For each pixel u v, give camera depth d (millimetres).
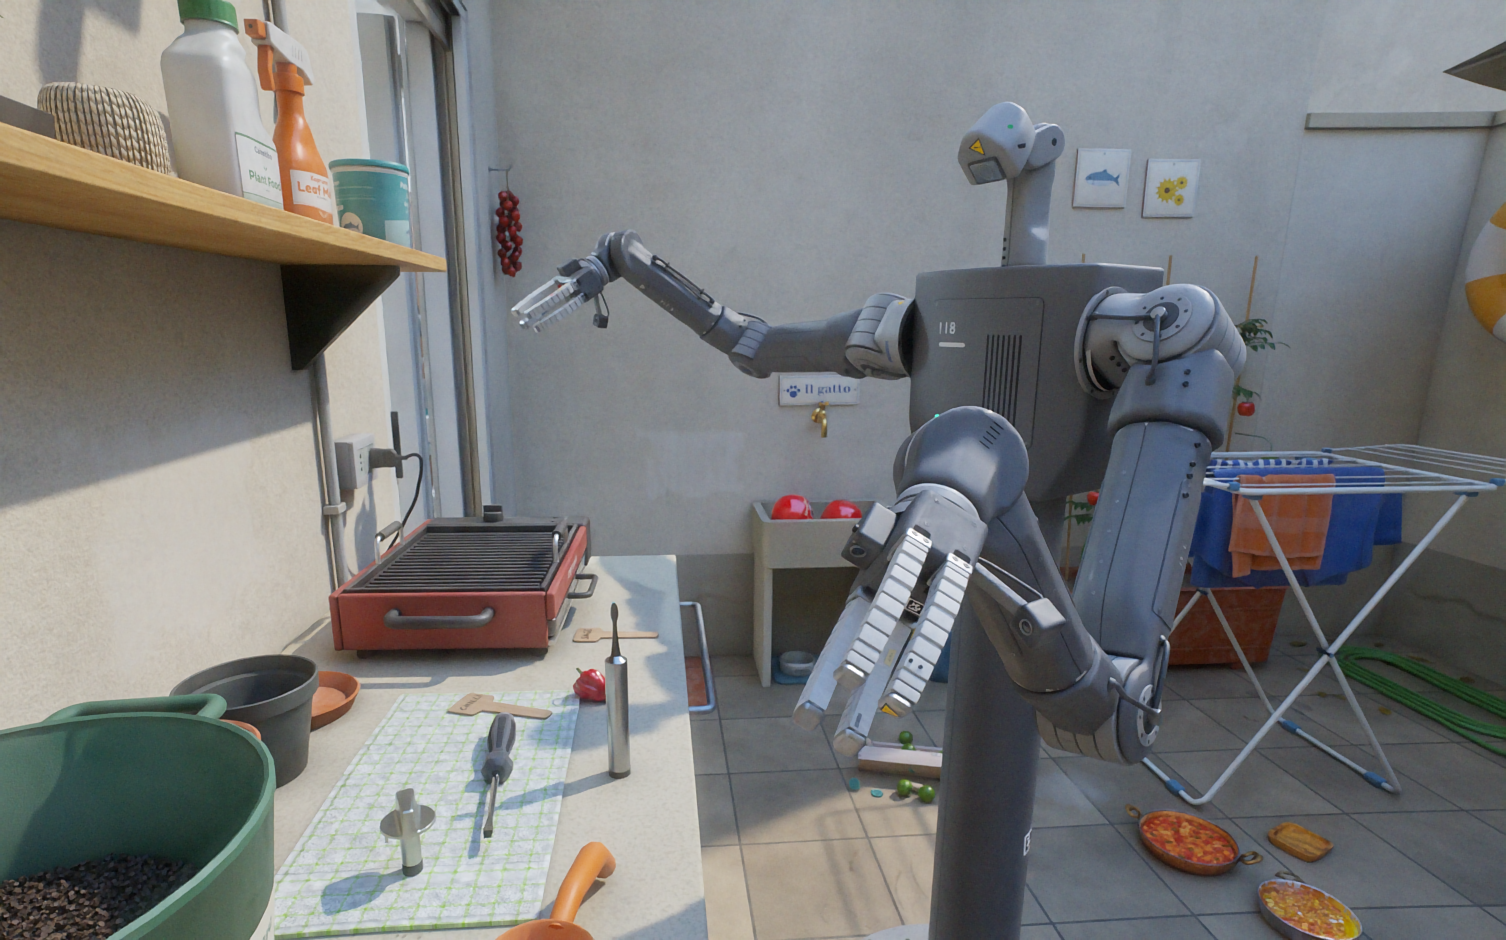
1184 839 1978
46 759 476
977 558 514
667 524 3030
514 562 1168
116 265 778
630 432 2939
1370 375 3138
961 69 2751
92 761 483
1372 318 3085
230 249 881
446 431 2489
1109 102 2819
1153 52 2793
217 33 759
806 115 2743
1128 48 2783
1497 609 2941
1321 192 2957
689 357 2896
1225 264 2987
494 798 707
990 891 1265
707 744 2493
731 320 1656
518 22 2601
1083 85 2798
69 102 585
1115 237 2929
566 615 1156
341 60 1345
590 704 930
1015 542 621
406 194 1203
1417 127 2918
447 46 2244
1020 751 1211
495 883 623
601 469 2961
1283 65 2842
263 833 399
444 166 2362
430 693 953
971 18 2717
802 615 3162
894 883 1871
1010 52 2752
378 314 1529
